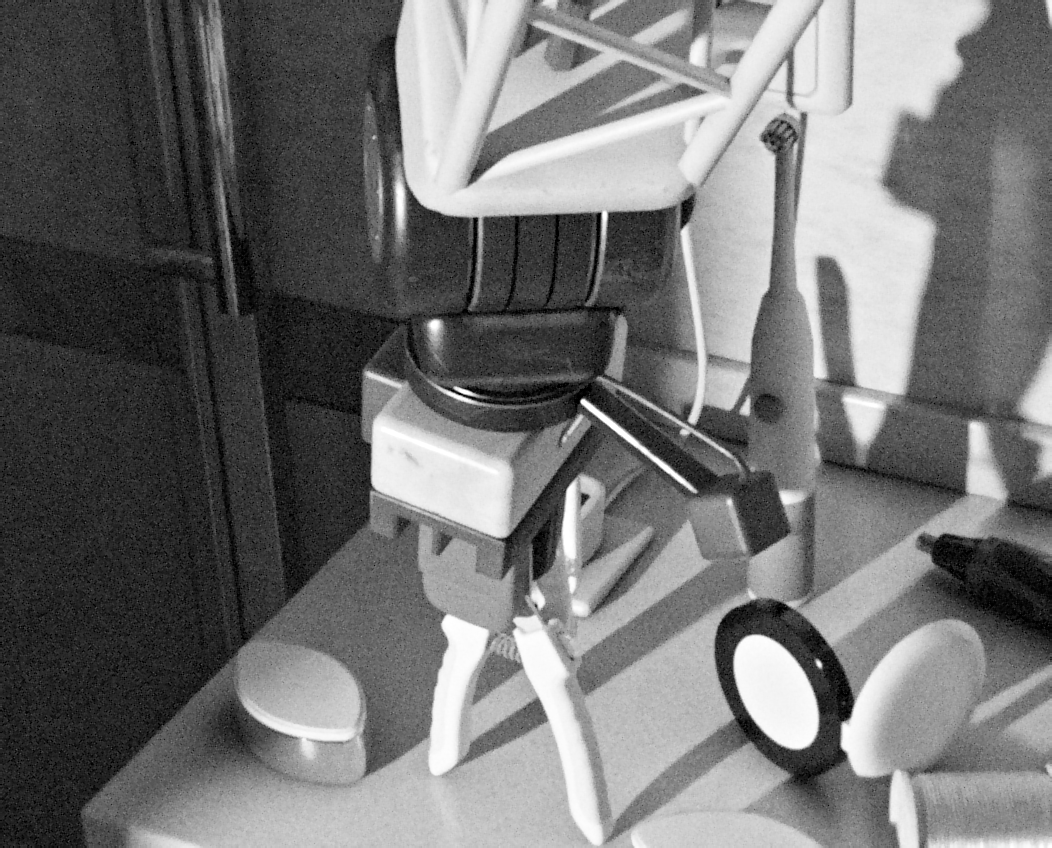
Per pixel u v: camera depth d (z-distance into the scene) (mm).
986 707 1047
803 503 1081
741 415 1221
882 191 1138
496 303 811
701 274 1206
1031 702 1049
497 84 618
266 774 1031
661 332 1234
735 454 833
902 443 1185
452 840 992
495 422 853
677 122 665
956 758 1020
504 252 789
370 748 1031
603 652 1091
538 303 815
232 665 1096
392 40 803
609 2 719
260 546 1410
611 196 713
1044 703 1048
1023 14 1064
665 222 791
